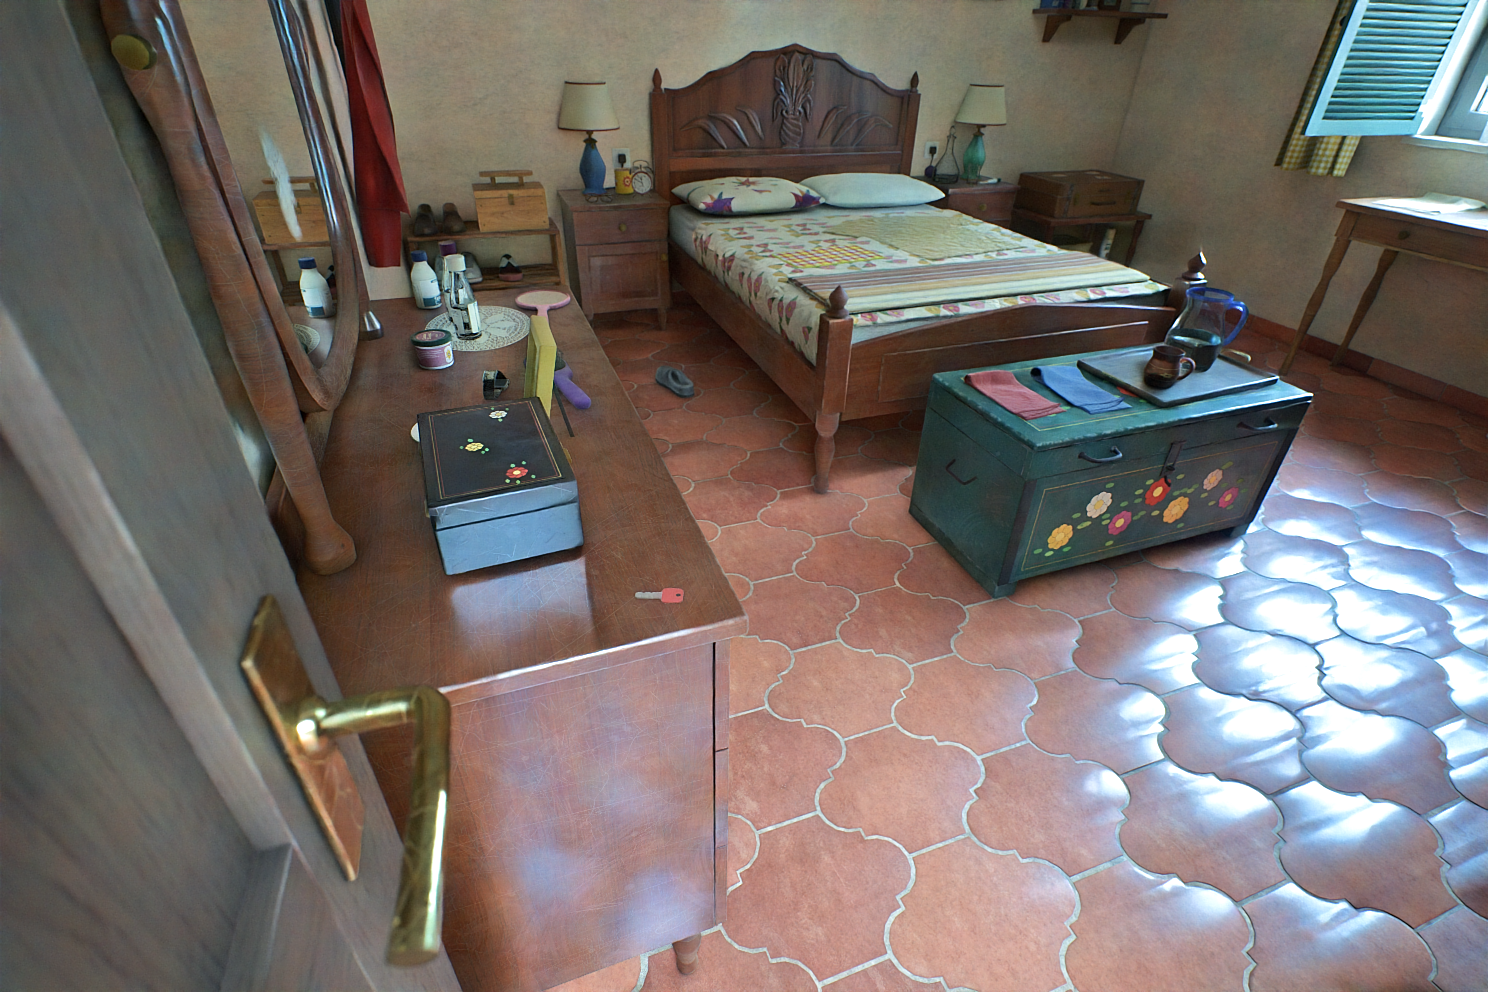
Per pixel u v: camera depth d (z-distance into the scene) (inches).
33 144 7.84
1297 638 73.87
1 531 7.25
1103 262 107.94
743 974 46.21
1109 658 70.73
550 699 28.50
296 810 12.04
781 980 45.97
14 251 7.25
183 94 21.74
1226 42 147.90
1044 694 66.63
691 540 33.48
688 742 32.87
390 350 51.75
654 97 132.66
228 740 10.33
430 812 10.92
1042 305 91.46
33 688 7.33
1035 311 91.52
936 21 145.82
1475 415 120.32
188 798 9.88
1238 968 47.28
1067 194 158.38
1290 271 143.93
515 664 26.72
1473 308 118.48
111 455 8.36
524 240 139.76
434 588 30.18
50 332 7.61
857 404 89.17
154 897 8.77
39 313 7.48
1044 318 92.64
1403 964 47.75
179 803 9.64
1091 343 97.41
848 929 48.70
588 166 128.96
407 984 16.86
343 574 30.79
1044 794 57.80
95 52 24.23
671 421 110.91
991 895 50.88
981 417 74.15
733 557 82.72
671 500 36.27
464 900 33.05
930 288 94.93
